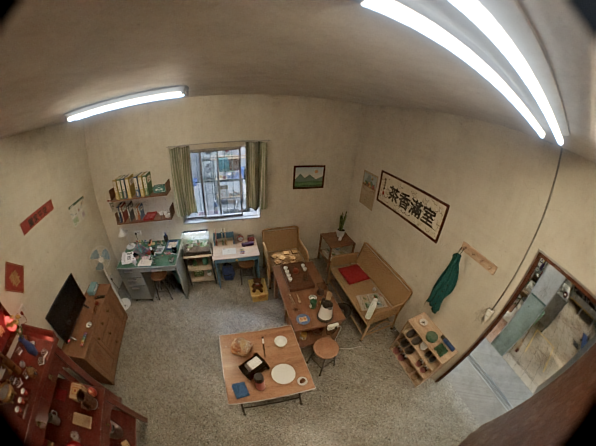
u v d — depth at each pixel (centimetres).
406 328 219.9
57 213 150.3
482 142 136.4
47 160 126.3
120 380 154.1
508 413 75.6
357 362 226.2
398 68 69.4
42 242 119.5
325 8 31.3
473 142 146.0
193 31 40.3
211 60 75.1
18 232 83.3
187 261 344.6
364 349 243.4
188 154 271.3
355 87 145.5
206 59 72.3
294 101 280.8
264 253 357.9
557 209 73.7
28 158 93.8
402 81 91.5
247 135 285.3
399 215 260.6
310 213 372.4
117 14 19.1
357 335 264.7
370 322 234.6
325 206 374.8
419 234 230.9
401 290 253.3
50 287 121.0
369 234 333.4
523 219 105.7
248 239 347.6
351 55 65.2
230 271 344.9
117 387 144.0
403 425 140.1
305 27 43.3
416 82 85.1
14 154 72.4
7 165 65.0
